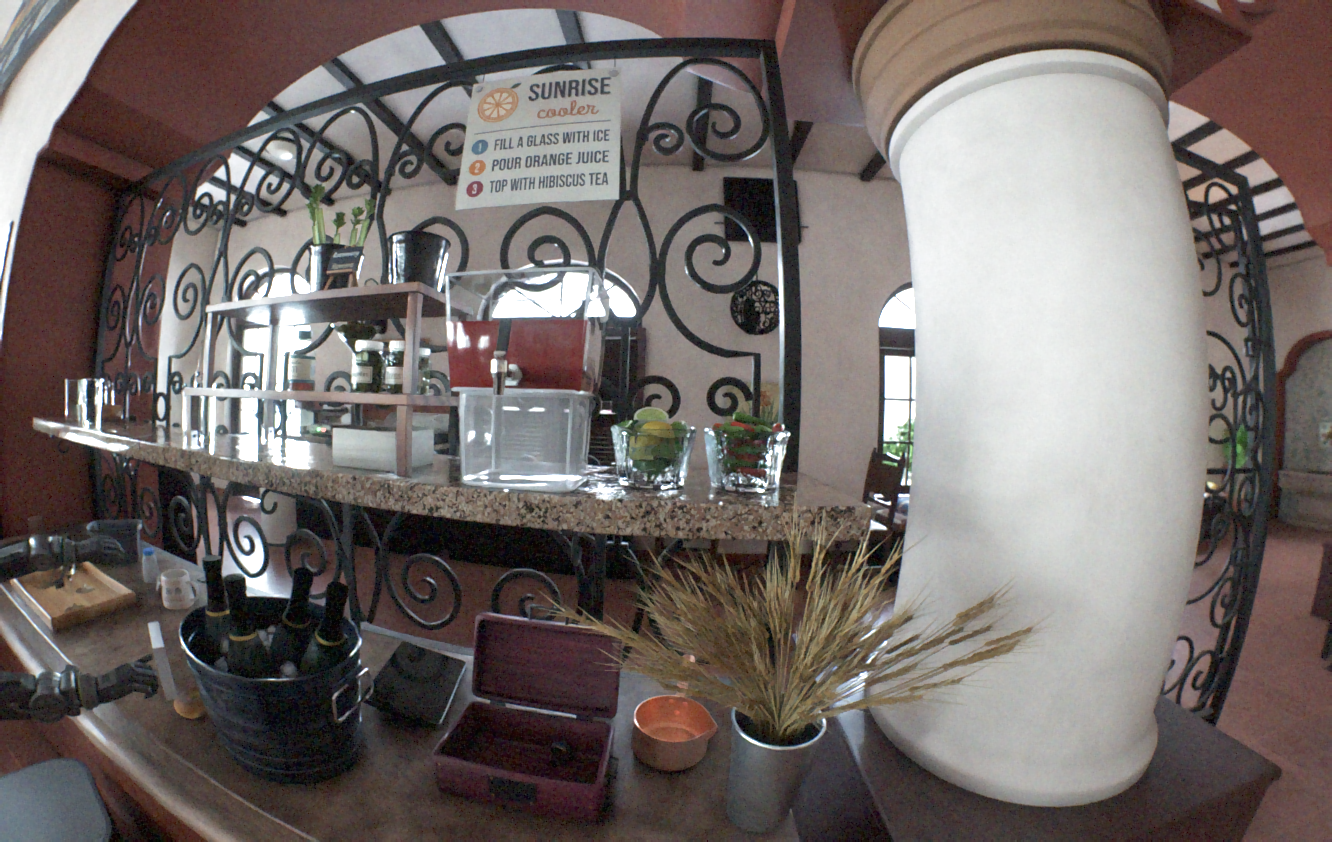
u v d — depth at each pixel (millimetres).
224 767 463
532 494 629
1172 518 412
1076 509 521
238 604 521
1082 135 483
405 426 701
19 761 503
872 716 854
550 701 714
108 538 728
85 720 475
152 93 1137
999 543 637
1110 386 488
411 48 2068
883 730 788
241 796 421
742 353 945
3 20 876
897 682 833
